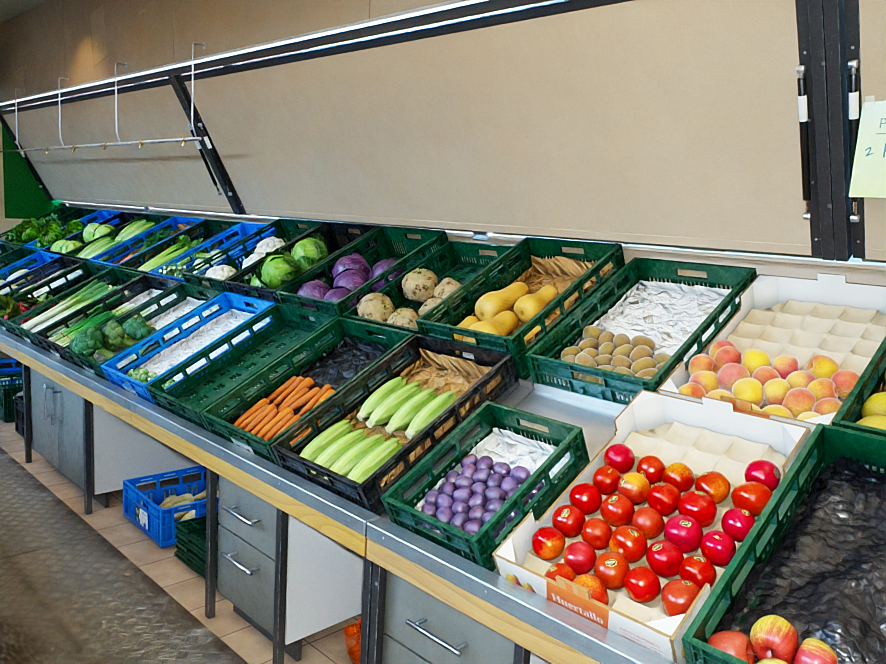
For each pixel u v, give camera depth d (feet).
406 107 8.753
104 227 15.803
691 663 3.987
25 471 11.726
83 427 10.106
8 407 14.105
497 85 7.666
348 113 9.529
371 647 5.887
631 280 7.846
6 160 18.992
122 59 13.190
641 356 6.584
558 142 7.566
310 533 7.087
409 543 5.362
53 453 11.353
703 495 4.925
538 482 5.370
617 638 4.281
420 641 5.598
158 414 8.220
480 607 4.900
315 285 9.392
